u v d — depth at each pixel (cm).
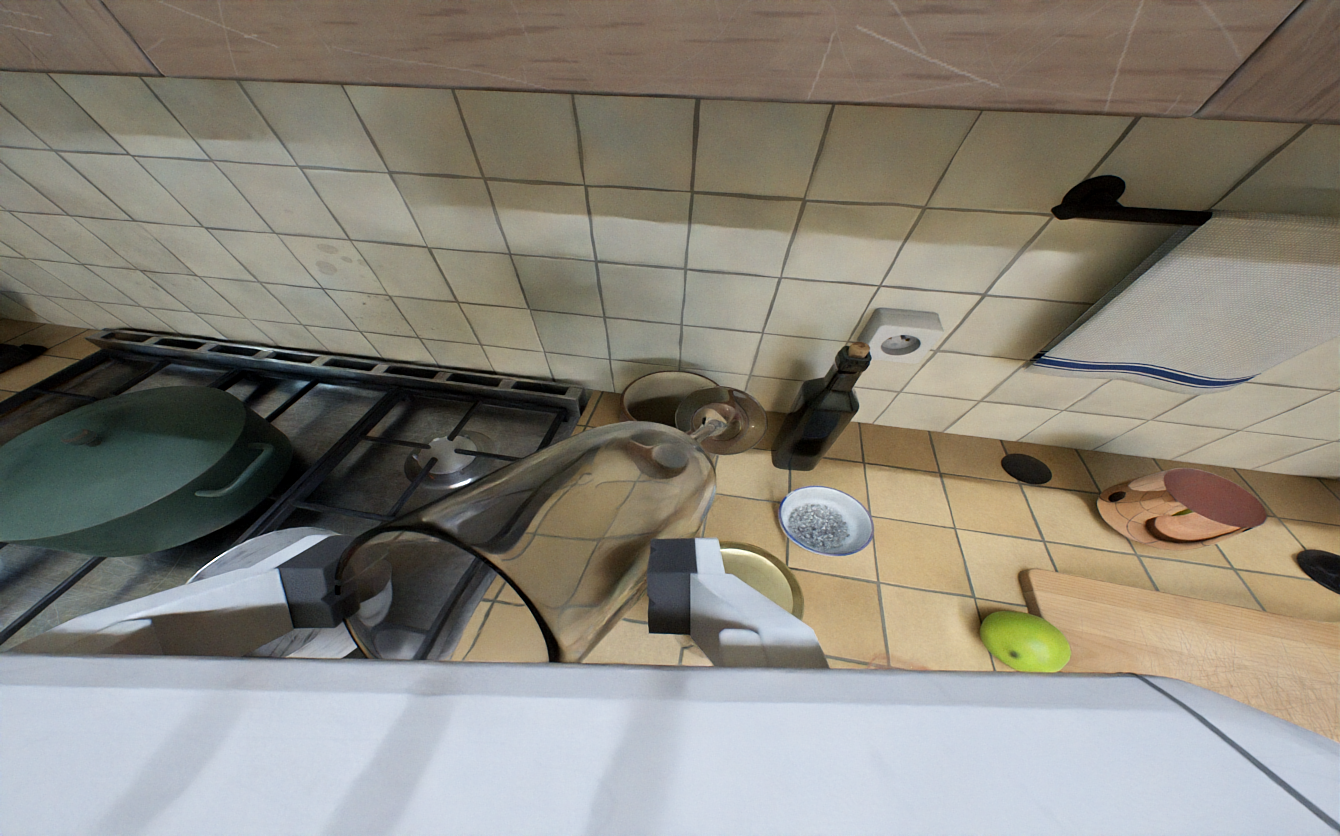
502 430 71.2
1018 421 62.6
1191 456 62.8
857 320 51.6
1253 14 6.4
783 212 41.6
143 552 51.0
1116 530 54.2
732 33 7.5
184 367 82.2
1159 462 64.2
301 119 41.8
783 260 46.2
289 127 42.7
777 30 7.4
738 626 7.0
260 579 8.4
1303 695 41.5
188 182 50.7
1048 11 6.7
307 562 8.8
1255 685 42.1
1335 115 7.1
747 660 5.9
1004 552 53.8
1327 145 30.7
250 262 61.0
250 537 53.5
